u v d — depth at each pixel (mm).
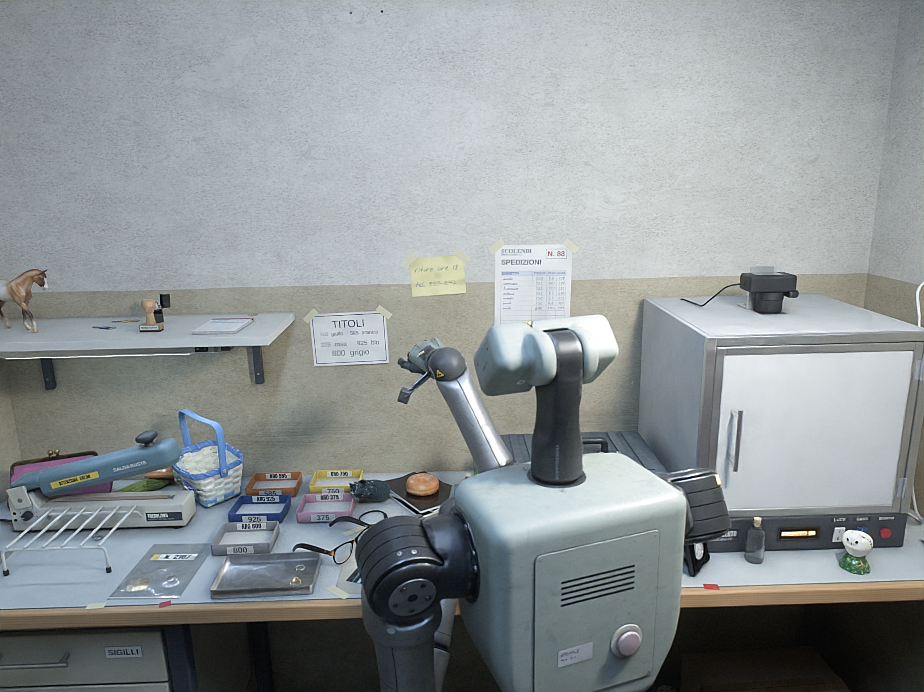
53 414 1949
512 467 979
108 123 1764
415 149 1797
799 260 1893
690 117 1794
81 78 1736
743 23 1742
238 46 1727
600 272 1888
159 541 1645
